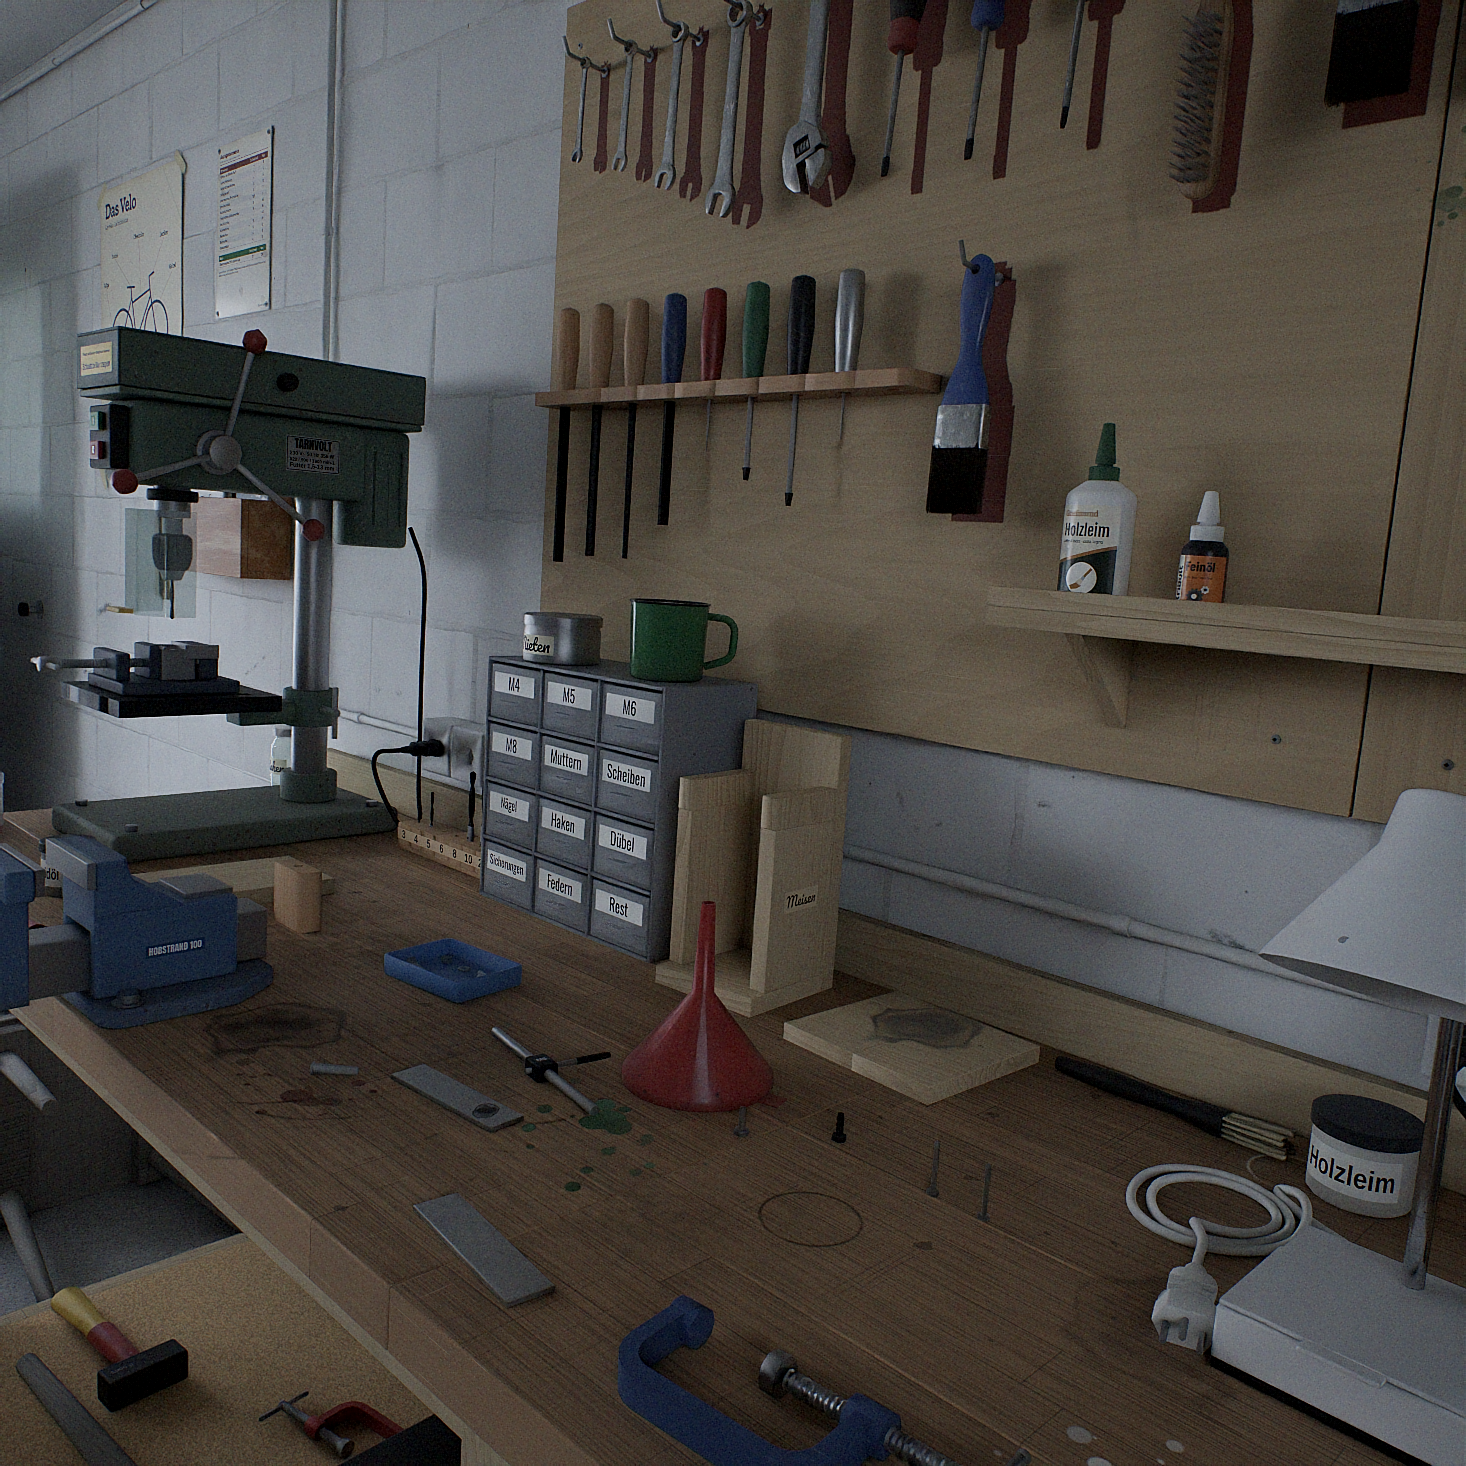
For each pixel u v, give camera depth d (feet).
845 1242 2.538
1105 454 3.268
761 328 4.197
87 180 8.859
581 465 5.062
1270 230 3.132
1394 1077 3.110
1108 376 3.454
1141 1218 2.685
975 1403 2.077
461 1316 2.217
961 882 3.912
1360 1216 2.791
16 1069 6.966
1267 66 3.117
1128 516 3.238
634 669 4.232
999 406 3.697
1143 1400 2.114
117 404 4.896
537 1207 2.597
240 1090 3.039
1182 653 3.346
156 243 8.059
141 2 7.921
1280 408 3.137
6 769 10.853
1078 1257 2.545
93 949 3.383
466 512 5.798
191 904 3.547
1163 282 3.331
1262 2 3.118
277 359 5.199
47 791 10.121
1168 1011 3.456
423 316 5.964
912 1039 3.518
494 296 5.565
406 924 4.413
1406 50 2.783
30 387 9.922
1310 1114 2.921
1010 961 3.807
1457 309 2.853
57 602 9.734
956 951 3.881
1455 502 2.875
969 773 3.943
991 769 3.886
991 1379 2.142
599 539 5.006
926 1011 3.754
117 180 8.491
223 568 6.953
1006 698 3.732
